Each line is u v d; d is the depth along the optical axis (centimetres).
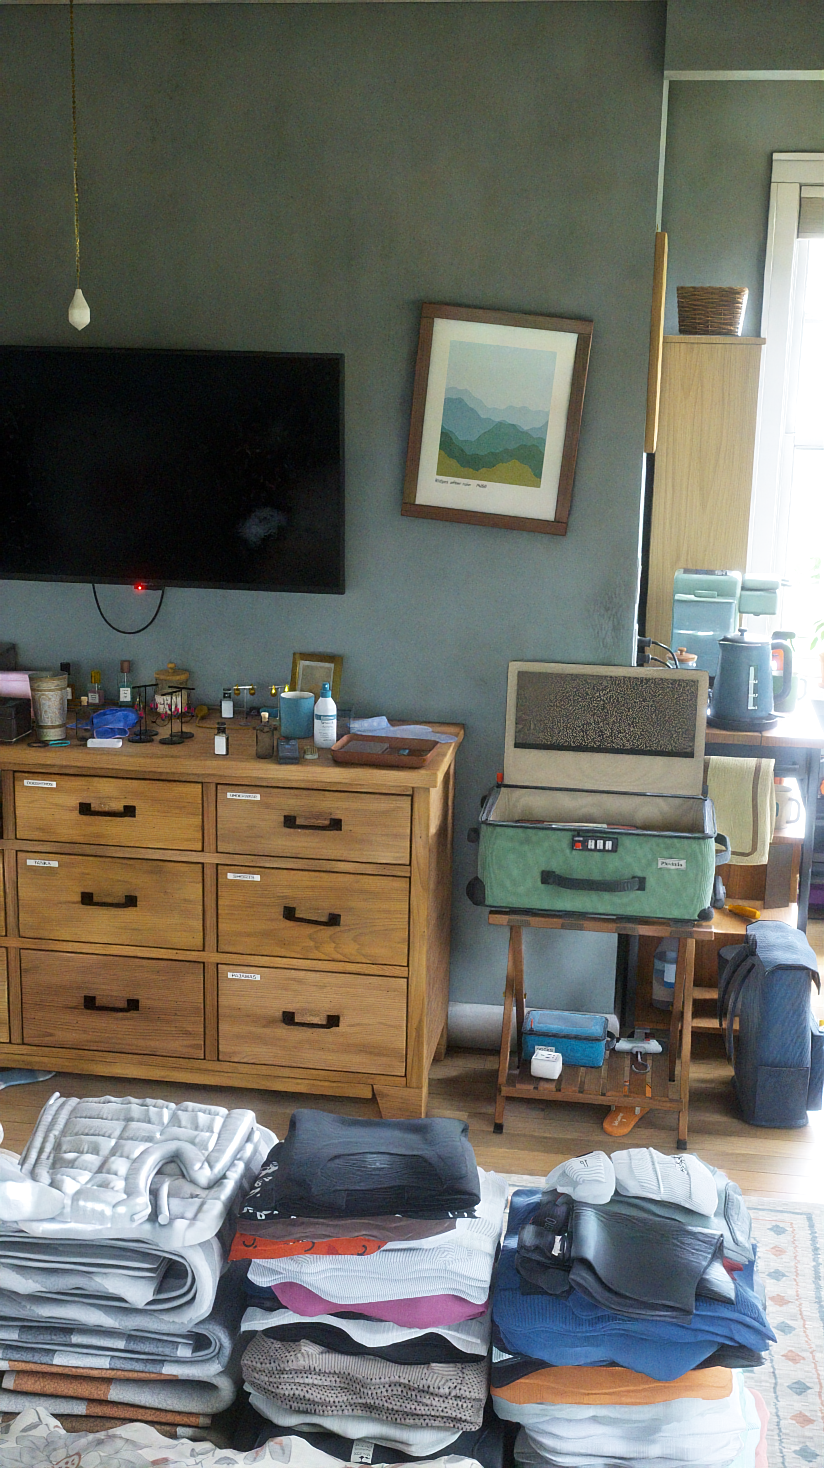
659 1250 187.0
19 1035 397.8
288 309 397.6
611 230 382.7
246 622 416.9
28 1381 196.6
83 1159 196.5
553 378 389.3
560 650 406.7
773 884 437.0
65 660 426.3
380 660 414.0
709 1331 182.1
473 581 406.0
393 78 382.1
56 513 399.3
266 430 385.7
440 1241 187.0
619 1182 198.1
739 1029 410.9
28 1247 193.6
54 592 422.6
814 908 544.5
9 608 425.4
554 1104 401.5
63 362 388.2
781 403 531.6
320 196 390.6
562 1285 184.3
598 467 395.3
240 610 416.4
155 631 421.0
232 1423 200.3
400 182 387.2
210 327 401.4
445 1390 186.6
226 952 385.4
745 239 523.1
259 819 375.8
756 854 406.2
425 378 392.9
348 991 382.2
